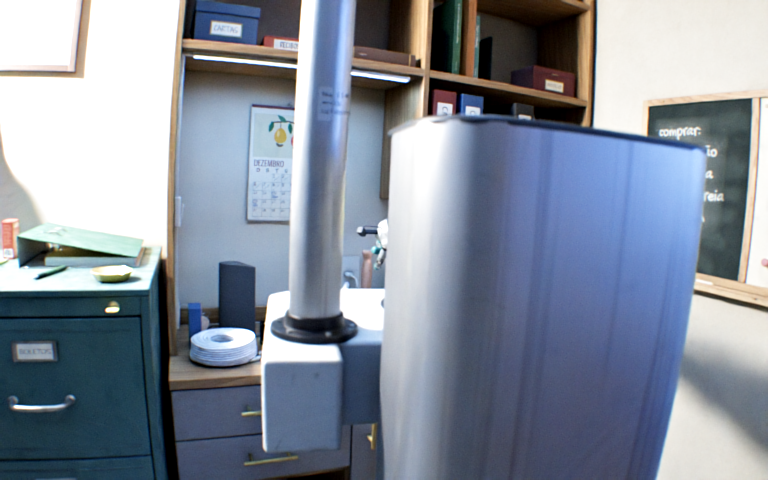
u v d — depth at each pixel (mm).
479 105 1477
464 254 295
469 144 288
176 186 1190
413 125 324
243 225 1525
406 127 342
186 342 1312
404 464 335
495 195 289
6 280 835
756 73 1114
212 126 1446
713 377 1243
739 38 1149
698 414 1278
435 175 302
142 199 1387
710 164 1258
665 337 332
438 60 1520
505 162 287
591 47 1642
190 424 1085
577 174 298
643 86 1476
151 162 1384
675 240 323
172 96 1122
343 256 1678
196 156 1438
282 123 1526
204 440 1104
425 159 309
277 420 409
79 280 897
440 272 303
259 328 1497
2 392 782
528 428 314
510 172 288
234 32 1181
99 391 866
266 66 1334
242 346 1178
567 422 321
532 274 299
